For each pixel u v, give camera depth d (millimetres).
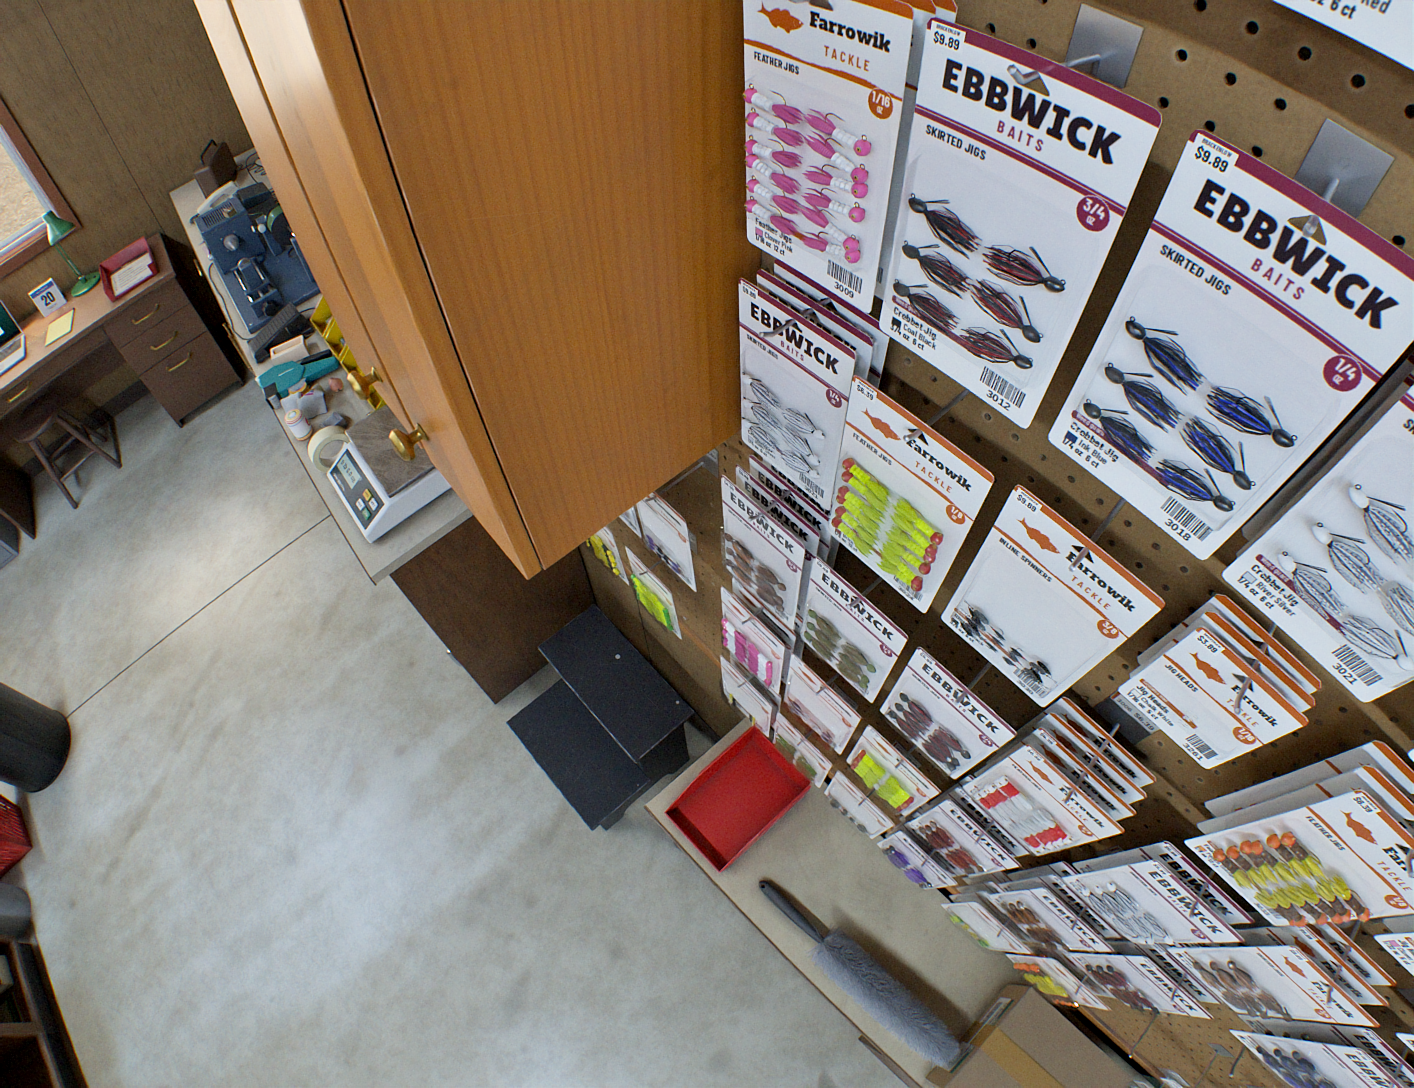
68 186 2110
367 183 297
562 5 299
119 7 1822
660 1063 1572
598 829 1939
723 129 437
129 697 2091
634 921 1792
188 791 1920
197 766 1972
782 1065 1569
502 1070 1541
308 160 367
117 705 2070
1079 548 481
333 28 233
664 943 1759
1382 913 304
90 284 2334
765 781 1349
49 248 2194
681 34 359
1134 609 373
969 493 426
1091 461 358
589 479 602
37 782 1822
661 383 586
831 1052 1586
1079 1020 1061
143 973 1569
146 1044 1447
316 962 1665
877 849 1273
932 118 292
